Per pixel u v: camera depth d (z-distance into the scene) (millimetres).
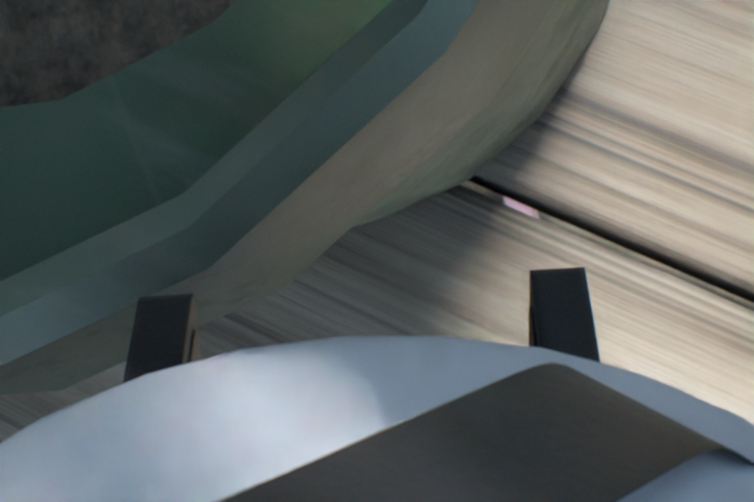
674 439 77
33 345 124
